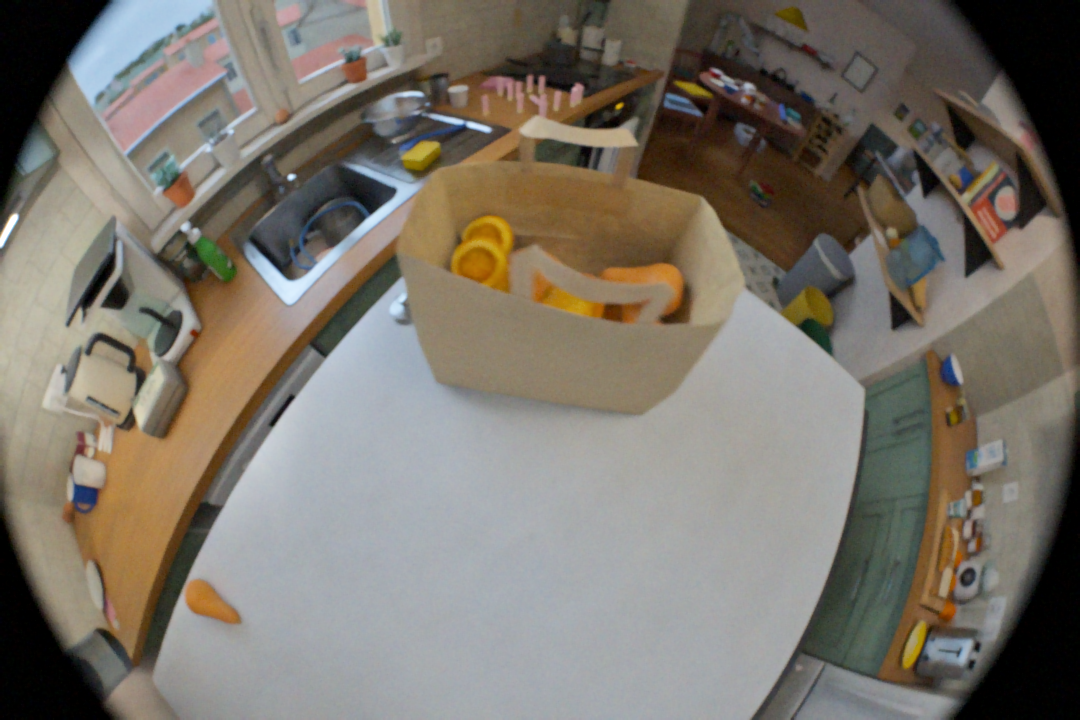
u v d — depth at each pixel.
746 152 2.409
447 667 0.300
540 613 0.344
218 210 0.562
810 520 0.390
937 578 0.255
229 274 0.529
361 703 0.250
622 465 0.433
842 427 0.463
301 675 0.253
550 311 0.249
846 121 1.895
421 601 0.340
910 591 0.301
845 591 0.549
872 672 0.239
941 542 0.295
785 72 2.032
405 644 0.309
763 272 1.825
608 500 0.412
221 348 0.472
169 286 0.446
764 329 0.543
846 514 0.391
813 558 0.360
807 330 1.366
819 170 2.616
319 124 0.690
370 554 0.361
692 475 0.428
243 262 0.565
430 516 0.392
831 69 1.628
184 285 0.537
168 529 0.305
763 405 0.478
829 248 1.266
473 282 0.251
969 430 0.458
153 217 0.377
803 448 0.446
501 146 0.743
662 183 2.124
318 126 0.692
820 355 0.529
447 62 0.899
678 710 0.264
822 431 0.459
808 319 1.300
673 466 0.433
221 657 0.222
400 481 0.408
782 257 1.921
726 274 0.300
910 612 0.257
